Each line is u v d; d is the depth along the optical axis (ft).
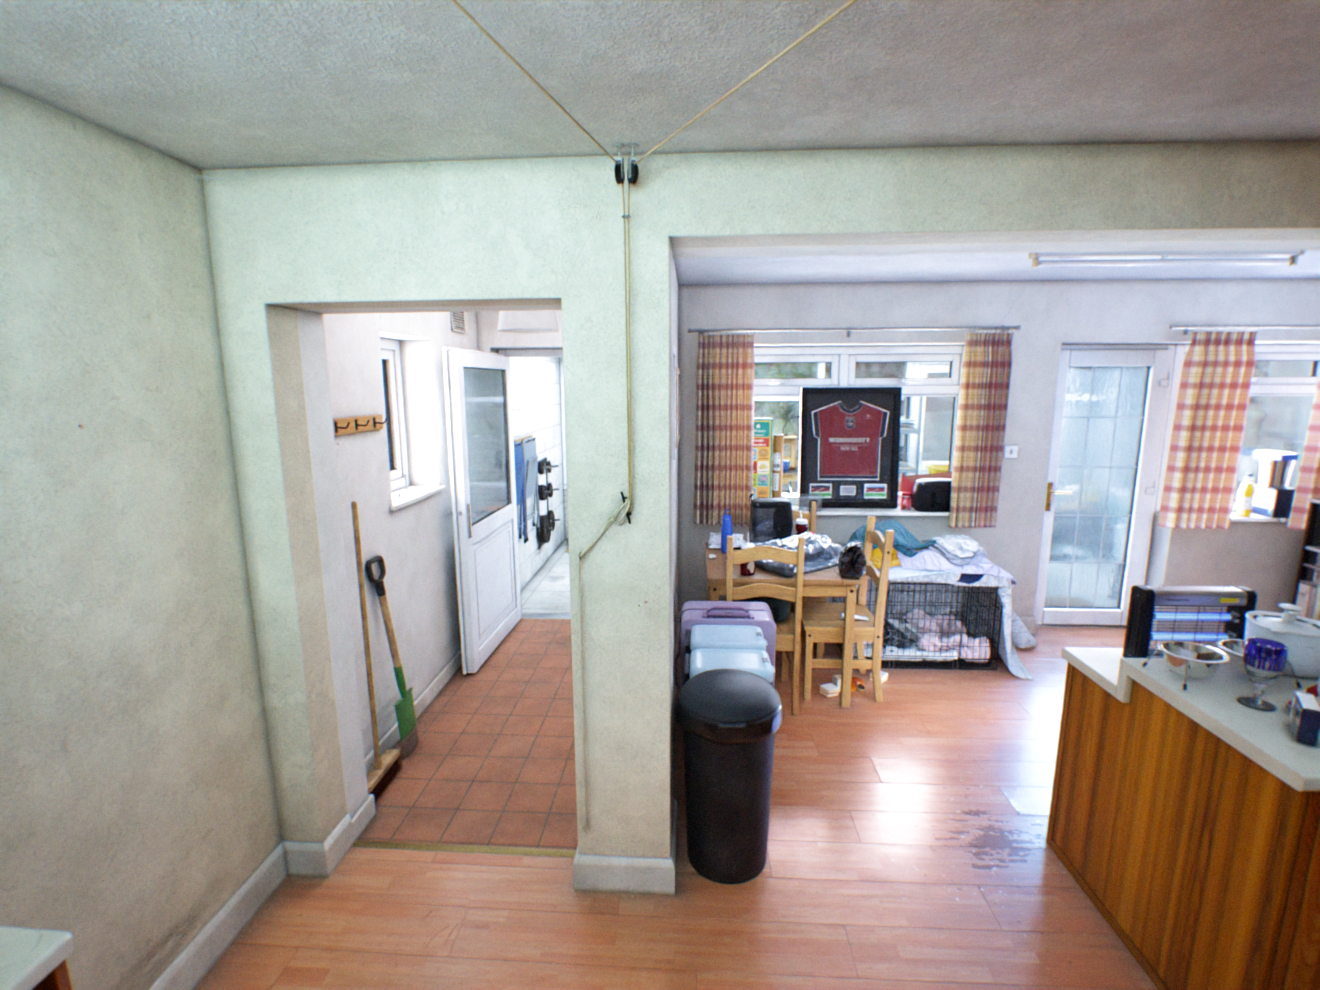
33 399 4.767
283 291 6.564
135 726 5.670
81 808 5.152
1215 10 3.703
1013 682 12.656
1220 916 5.469
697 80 4.612
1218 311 13.587
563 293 6.389
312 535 7.470
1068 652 7.702
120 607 5.521
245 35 3.940
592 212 6.237
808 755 10.235
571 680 12.900
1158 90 4.747
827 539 12.484
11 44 3.972
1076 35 3.996
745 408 14.339
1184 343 14.261
